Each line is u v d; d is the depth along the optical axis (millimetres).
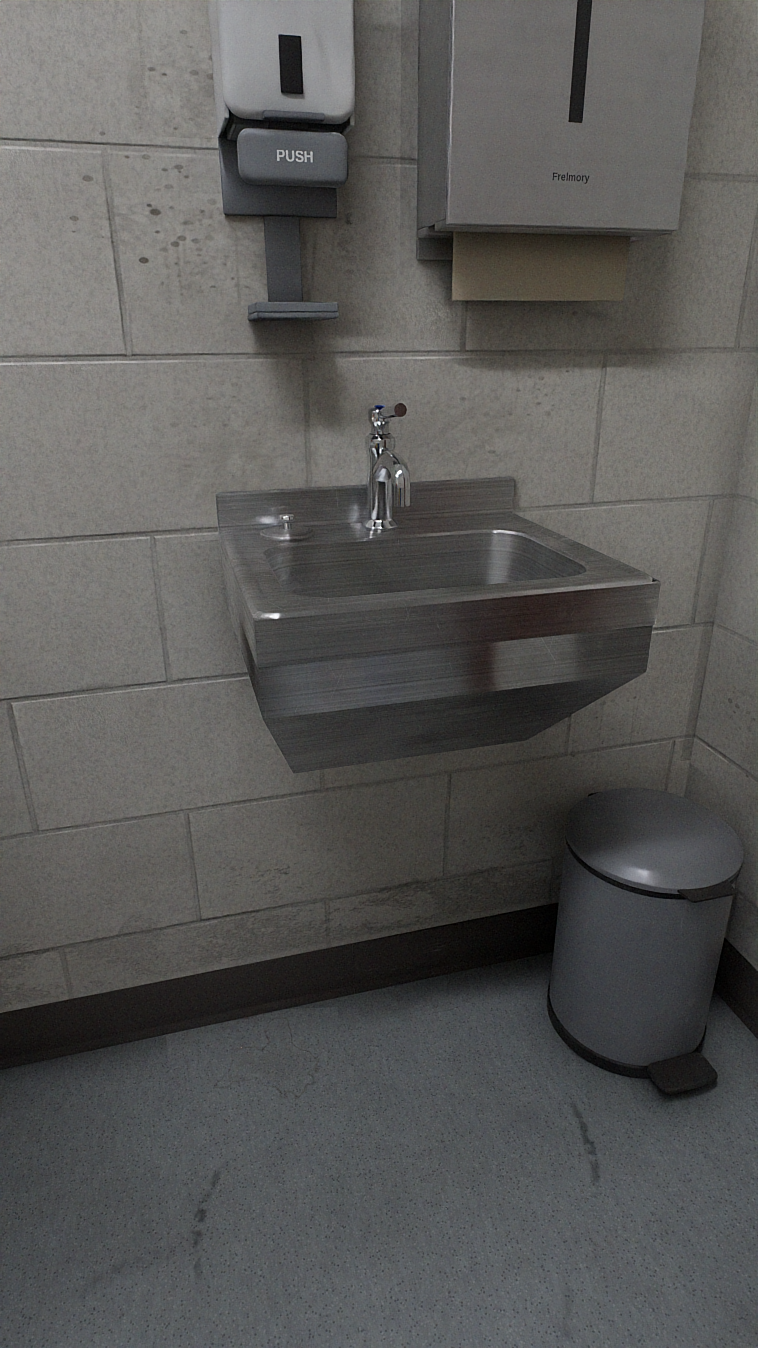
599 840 1105
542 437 1054
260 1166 1057
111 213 831
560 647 762
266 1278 930
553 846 1342
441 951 1361
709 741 1291
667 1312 893
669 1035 1145
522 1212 998
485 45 770
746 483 1144
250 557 856
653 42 808
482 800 1263
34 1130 1108
